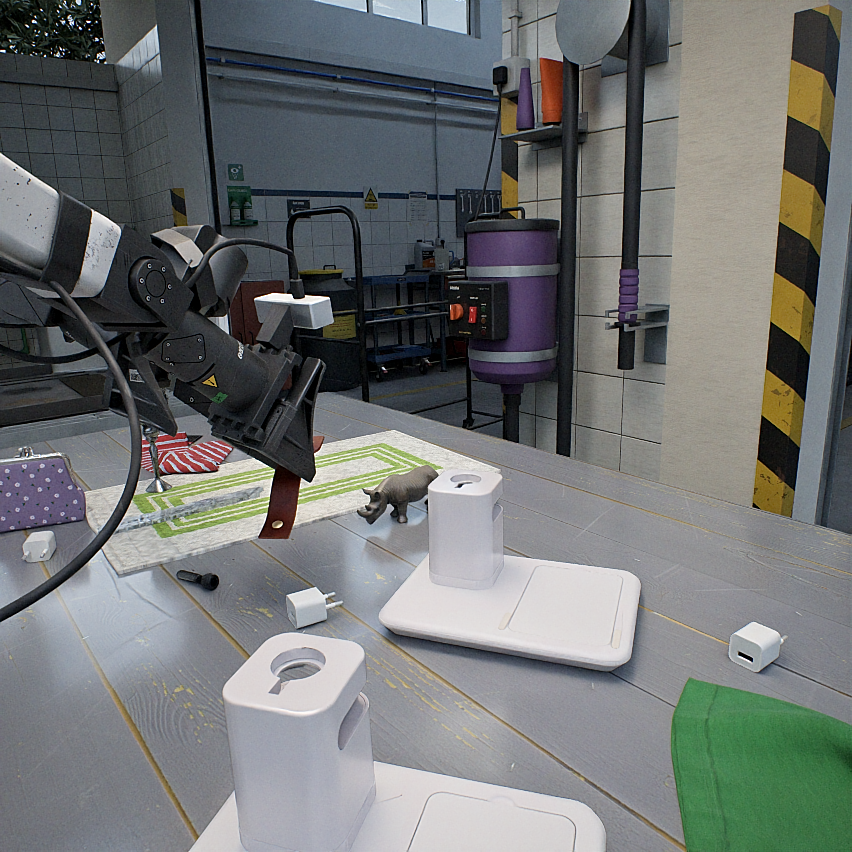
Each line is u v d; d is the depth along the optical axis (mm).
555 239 1658
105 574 717
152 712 494
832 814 379
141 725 480
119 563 733
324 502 897
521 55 1757
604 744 449
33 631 607
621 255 1630
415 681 523
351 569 714
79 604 654
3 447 1328
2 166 389
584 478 971
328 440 1211
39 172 4320
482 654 556
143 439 1181
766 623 584
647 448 1672
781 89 1274
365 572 706
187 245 541
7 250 403
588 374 1778
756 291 1387
